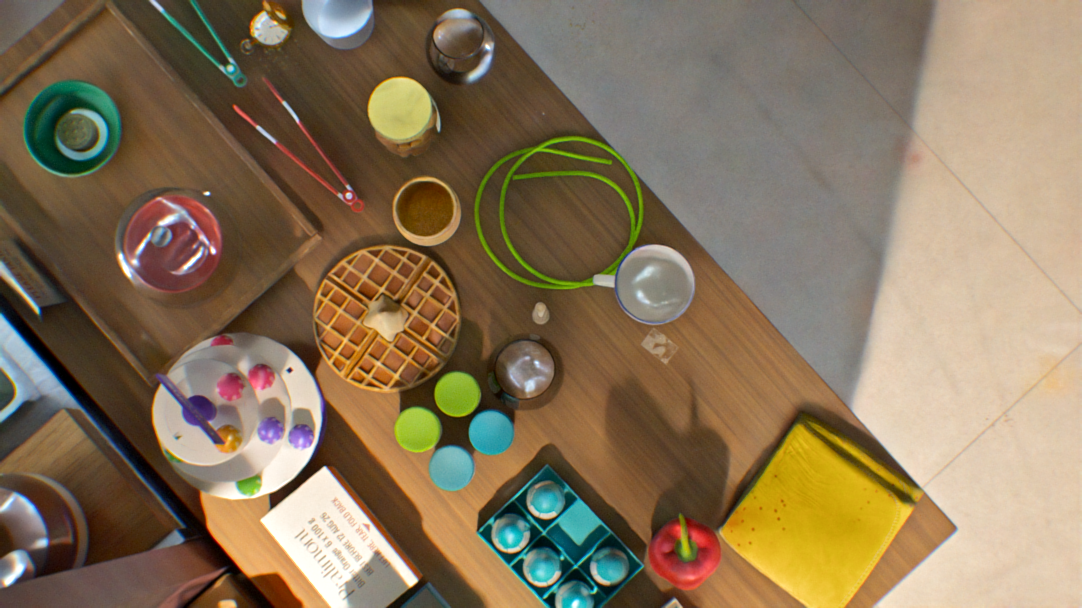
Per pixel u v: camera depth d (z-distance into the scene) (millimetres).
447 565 2075
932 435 2985
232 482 1979
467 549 2076
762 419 2089
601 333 2098
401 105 1998
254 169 2095
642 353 2096
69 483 2053
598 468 2084
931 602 2961
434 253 2106
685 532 1998
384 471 2084
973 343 2998
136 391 2092
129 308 2095
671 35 3043
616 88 3036
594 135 2118
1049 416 2988
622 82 3036
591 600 2025
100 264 2099
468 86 2123
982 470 2980
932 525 2078
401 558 2001
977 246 3012
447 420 2089
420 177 2038
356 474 2084
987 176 3022
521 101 2122
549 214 2110
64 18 2130
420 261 2088
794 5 3048
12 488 1914
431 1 2132
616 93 3035
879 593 2072
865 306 3004
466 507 2081
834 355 2997
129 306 2095
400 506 2081
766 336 2097
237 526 2079
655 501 2081
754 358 2095
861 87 3035
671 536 2020
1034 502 2975
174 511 2127
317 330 2084
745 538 2066
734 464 2085
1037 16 3046
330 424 2089
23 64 2106
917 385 2992
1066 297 3005
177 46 2127
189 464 1886
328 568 1987
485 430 2018
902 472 2084
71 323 2099
